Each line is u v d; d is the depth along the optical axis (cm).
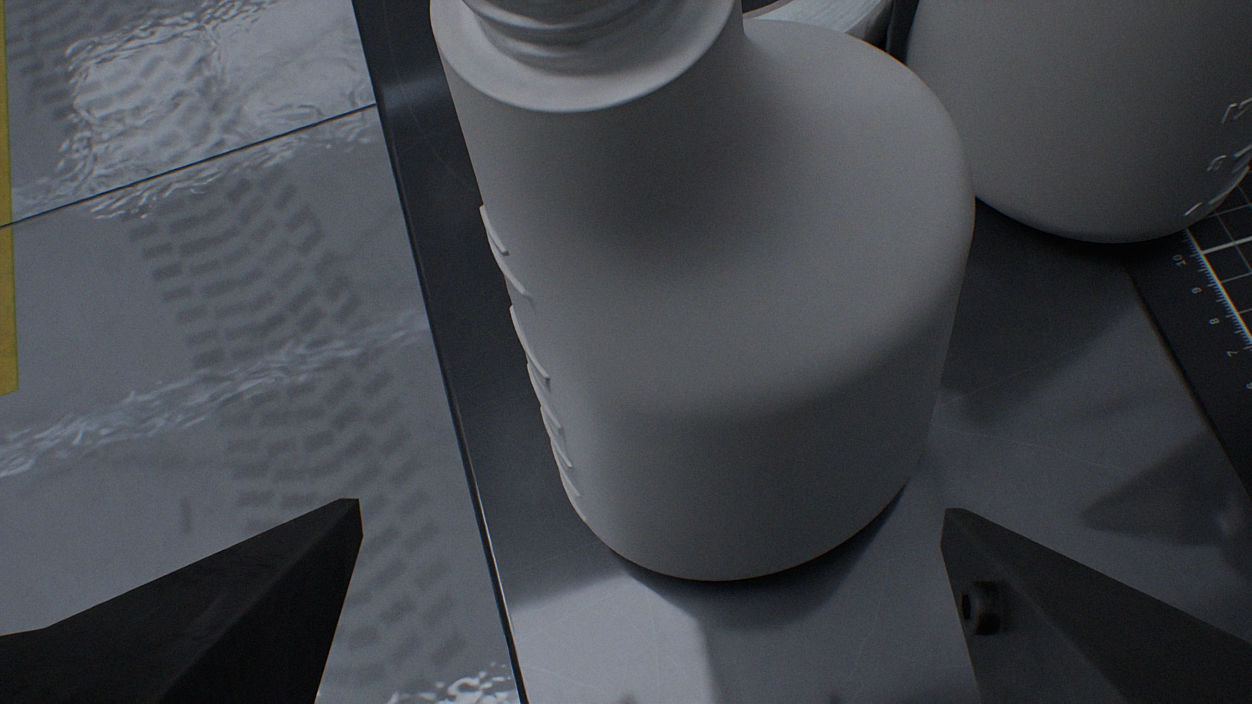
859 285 14.8
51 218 132.5
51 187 134.6
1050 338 28.2
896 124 15.6
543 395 19.5
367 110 133.2
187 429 117.3
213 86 138.3
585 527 27.6
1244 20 20.3
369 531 109.5
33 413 120.8
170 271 126.7
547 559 27.4
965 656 25.1
